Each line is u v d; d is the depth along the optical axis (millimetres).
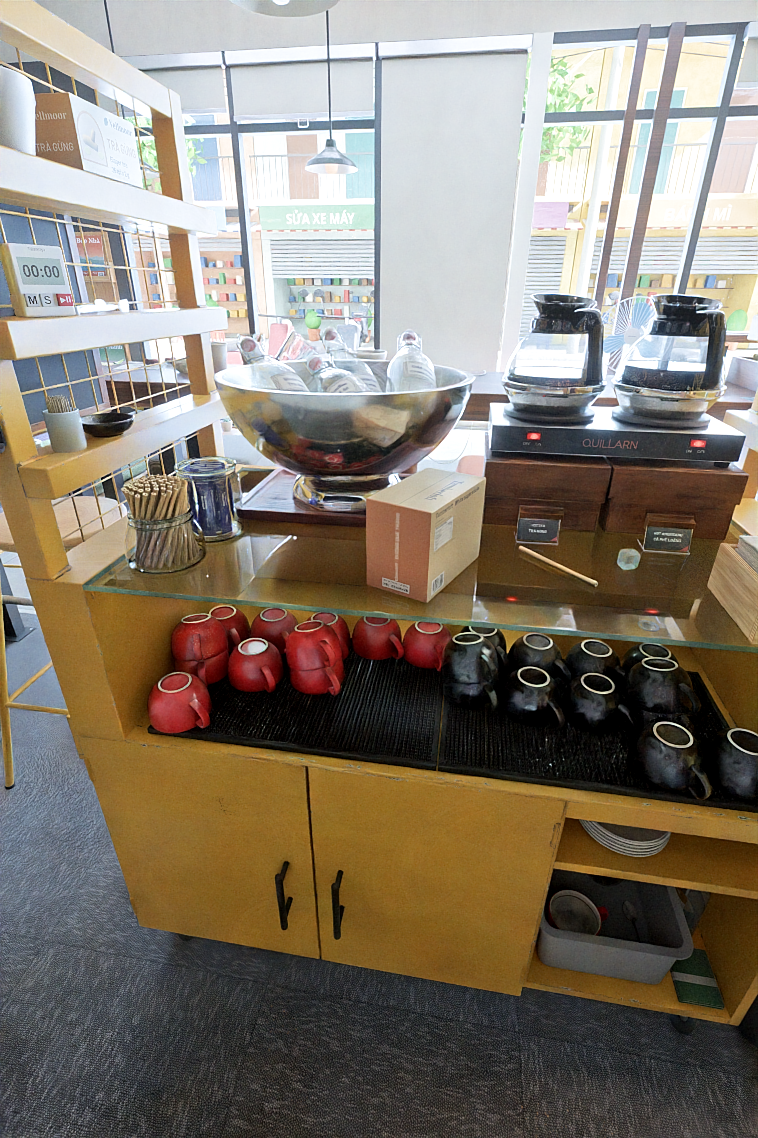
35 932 1190
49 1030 1033
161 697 827
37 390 713
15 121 564
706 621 1008
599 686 853
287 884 942
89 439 775
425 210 3469
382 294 3725
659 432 819
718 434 809
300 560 1277
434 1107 940
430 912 912
